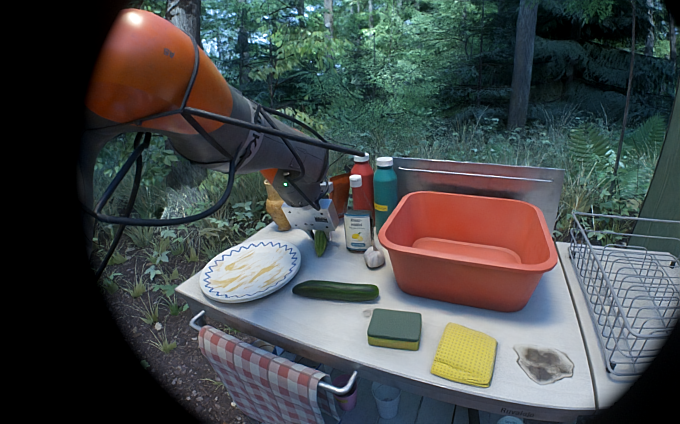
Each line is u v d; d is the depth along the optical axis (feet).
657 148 9.963
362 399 2.291
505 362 1.455
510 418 1.978
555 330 1.632
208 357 1.736
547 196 2.455
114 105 0.715
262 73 6.231
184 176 8.296
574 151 9.502
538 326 1.676
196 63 0.874
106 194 0.728
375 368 1.463
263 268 2.261
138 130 0.878
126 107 0.742
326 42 6.108
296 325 1.744
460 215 2.573
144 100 0.757
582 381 1.278
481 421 2.057
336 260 2.420
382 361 1.500
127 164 0.828
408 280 1.917
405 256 1.817
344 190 2.864
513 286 1.665
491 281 1.698
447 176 2.702
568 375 1.329
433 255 1.695
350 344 1.611
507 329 1.675
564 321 1.691
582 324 1.652
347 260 2.418
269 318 1.792
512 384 1.325
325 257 2.464
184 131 0.980
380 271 2.270
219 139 1.183
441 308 1.876
